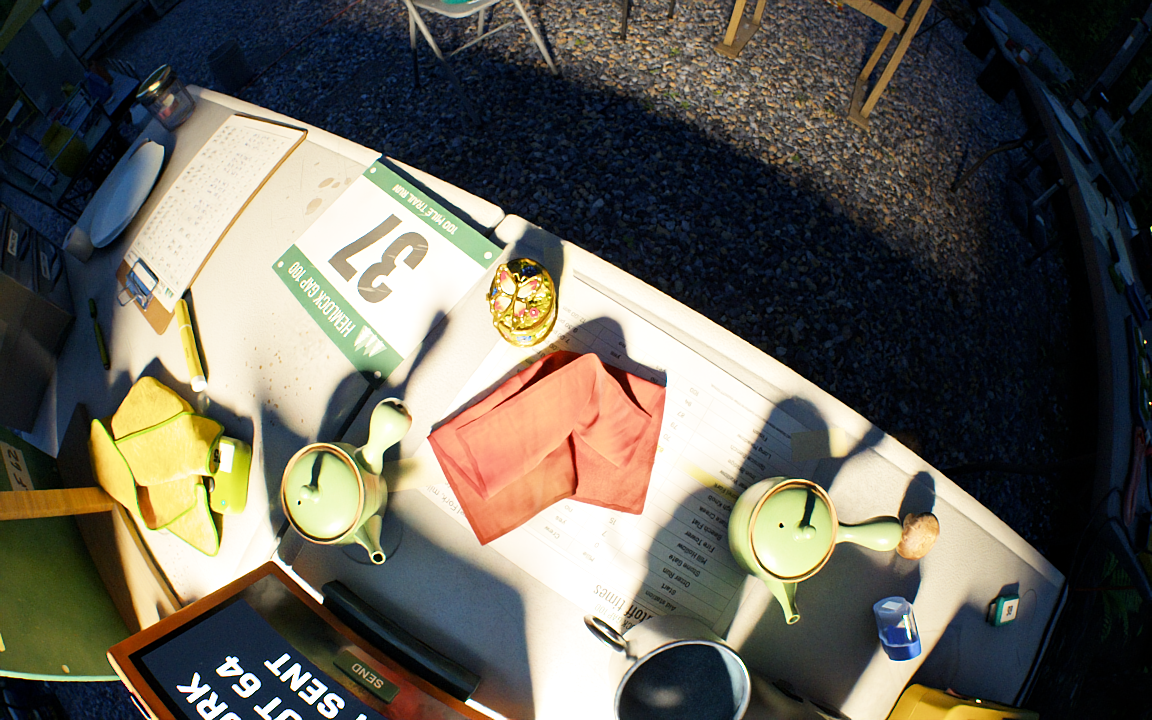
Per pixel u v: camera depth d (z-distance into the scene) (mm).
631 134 1381
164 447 296
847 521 297
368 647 250
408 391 333
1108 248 431
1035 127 809
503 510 301
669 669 258
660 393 320
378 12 1764
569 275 363
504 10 1704
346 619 268
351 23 1754
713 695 226
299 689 183
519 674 264
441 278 360
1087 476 795
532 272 331
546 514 303
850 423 323
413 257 367
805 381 336
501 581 288
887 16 1109
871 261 1237
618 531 299
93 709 556
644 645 216
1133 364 327
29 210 1617
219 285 368
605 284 363
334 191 401
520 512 298
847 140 1428
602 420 301
